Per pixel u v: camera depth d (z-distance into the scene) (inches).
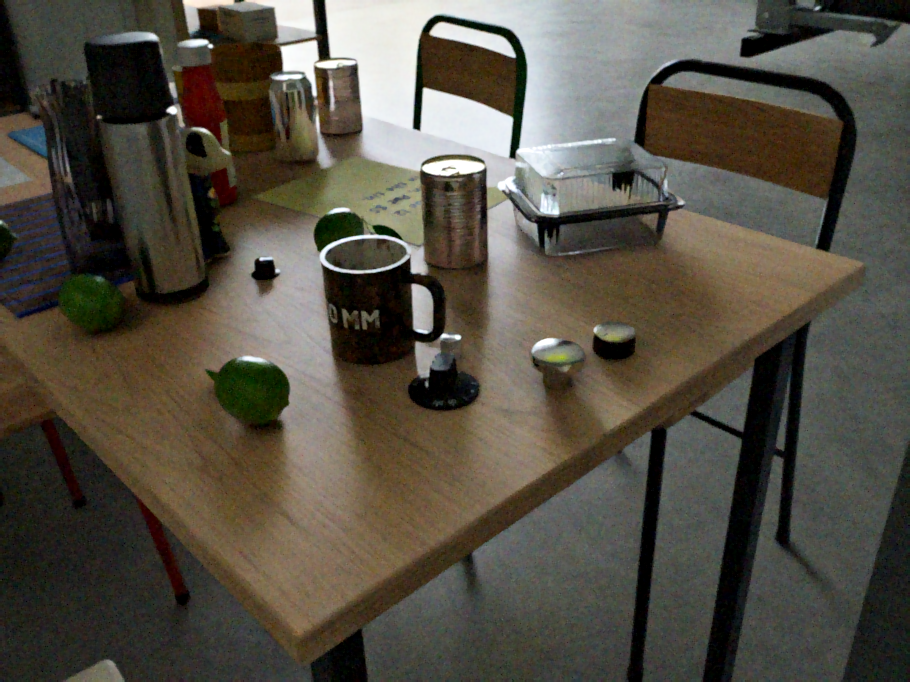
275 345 33.26
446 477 26.09
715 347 32.21
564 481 26.88
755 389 41.19
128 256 35.94
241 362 27.85
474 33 236.29
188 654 57.19
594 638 57.39
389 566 22.96
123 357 32.80
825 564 62.56
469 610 59.77
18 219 45.03
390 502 25.18
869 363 85.76
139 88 32.22
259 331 34.25
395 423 28.59
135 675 55.85
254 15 128.19
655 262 38.72
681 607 59.47
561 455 26.86
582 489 70.48
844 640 56.67
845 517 66.75
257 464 26.90
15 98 157.37
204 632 58.75
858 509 67.49
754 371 40.87
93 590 62.37
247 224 43.96
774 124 53.37
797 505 68.09
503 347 32.65
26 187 49.76
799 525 66.13
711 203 123.72
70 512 69.80
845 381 83.10
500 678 54.87
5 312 36.29
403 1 286.64
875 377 83.55
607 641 57.14
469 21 70.35
